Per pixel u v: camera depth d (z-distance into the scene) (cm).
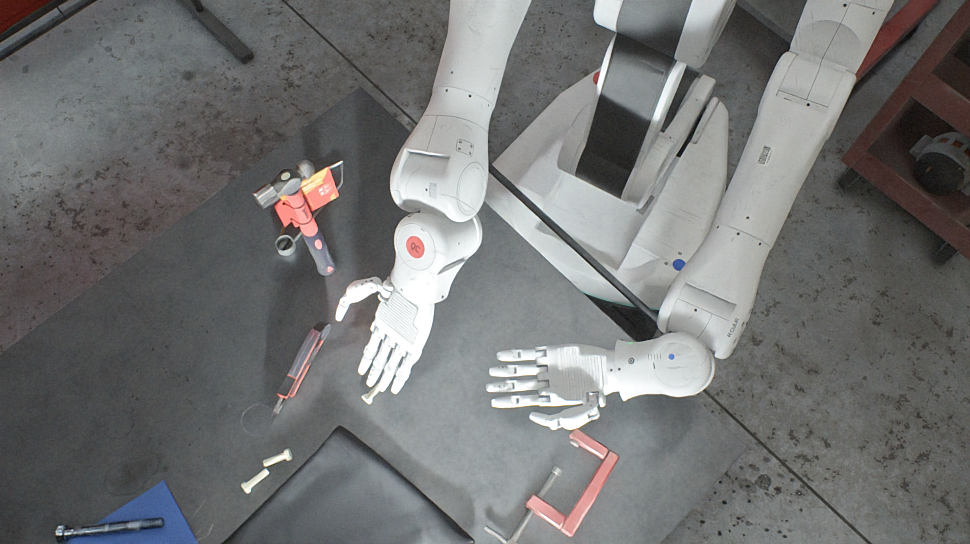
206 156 233.4
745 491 198.3
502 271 125.0
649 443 114.9
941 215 206.1
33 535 109.1
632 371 100.3
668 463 113.9
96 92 241.6
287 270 124.7
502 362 119.3
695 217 185.2
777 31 231.8
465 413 116.3
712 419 116.4
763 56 249.6
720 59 249.0
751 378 209.5
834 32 96.5
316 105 240.7
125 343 119.8
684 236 183.3
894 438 203.9
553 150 191.7
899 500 197.9
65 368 118.2
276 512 109.5
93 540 108.6
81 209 226.3
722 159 191.4
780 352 212.4
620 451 114.4
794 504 197.3
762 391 208.2
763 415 205.8
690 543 193.4
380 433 115.0
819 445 203.0
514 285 124.1
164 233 126.9
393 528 109.2
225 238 126.6
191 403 116.3
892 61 249.5
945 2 258.8
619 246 190.7
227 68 245.5
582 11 255.6
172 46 248.4
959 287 220.2
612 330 121.5
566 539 109.7
